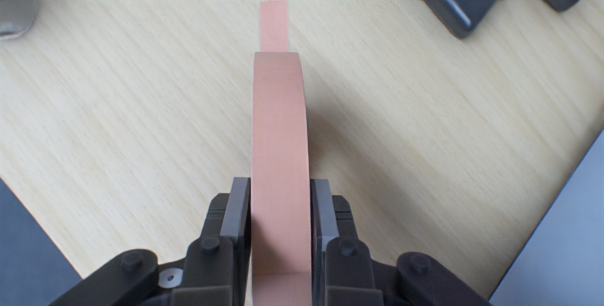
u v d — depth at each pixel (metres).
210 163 0.262
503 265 0.272
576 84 0.292
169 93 0.265
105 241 0.250
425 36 0.286
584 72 0.294
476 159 0.279
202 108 0.266
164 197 0.257
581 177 0.255
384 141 0.274
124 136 0.259
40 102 0.257
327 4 0.282
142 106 0.262
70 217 0.250
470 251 0.271
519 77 0.289
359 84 0.278
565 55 0.294
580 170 0.258
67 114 0.257
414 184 0.273
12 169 0.250
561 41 0.295
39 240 1.034
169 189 0.258
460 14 0.264
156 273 0.103
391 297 0.106
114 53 0.265
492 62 0.288
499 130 0.283
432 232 0.270
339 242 0.112
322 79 0.276
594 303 0.231
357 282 0.101
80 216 0.251
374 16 0.284
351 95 0.276
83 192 0.253
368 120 0.275
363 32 0.282
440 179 0.275
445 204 0.273
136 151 0.259
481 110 0.283
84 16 0.266
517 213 0.277
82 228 0.250
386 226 0.268
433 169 0.275
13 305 1.012
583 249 0.236
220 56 0.271
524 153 0.282
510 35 0.292
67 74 0.260
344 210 0.141
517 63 0.290
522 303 0.233
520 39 0.293
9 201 1.039
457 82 0.284
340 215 0.138
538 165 0.282
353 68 0.278
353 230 0.131
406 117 0.278
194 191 0.259
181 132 0.263
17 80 0.257
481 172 0.278
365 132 0.274
